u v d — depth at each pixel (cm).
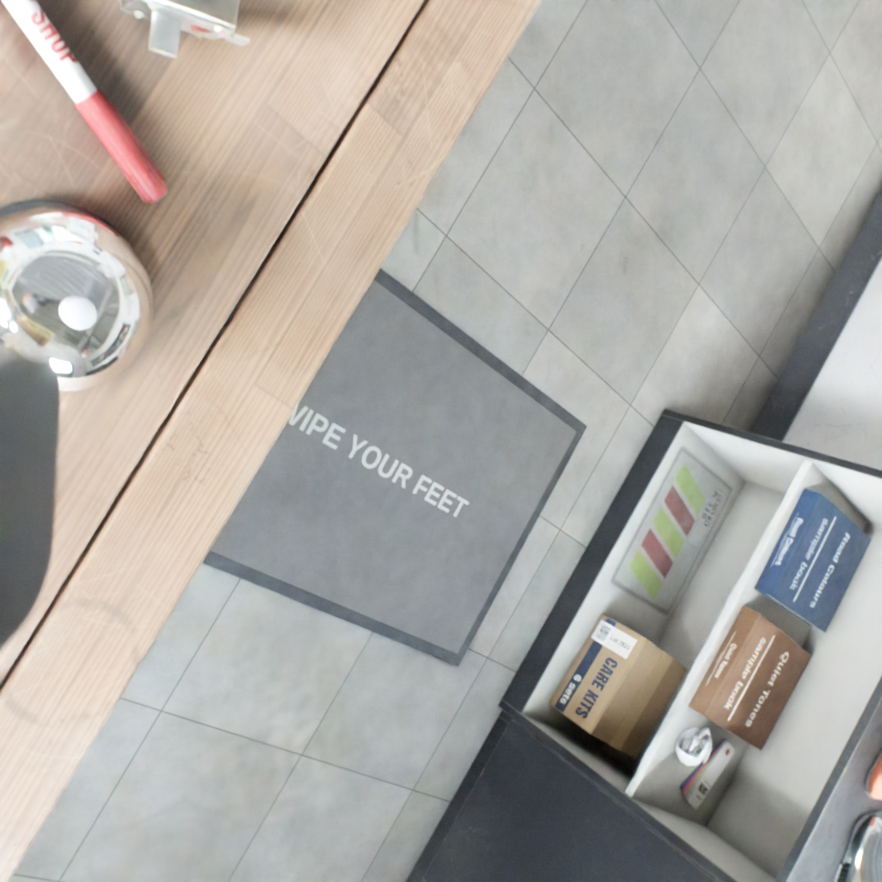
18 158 38.3
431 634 183.5
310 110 45.3
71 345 36.8
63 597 44.4
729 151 199.1
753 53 195.6
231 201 44.1
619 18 171.9
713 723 181.2
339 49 45.3
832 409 217.0
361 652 174.8
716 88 191.8
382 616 174.9
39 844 146.2
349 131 47.0
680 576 216.3
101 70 39.3
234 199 44.2
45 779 46.2
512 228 169.9
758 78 198.5
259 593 158.1
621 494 205.2
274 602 160.4
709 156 195.8
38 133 38.5
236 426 47.3
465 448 176.2
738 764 191.1
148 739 152.8
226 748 162.4
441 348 166.7
